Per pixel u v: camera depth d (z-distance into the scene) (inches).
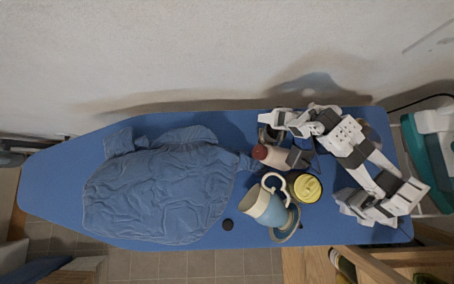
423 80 19.85
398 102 27.34
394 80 19.61
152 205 14.42
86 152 19.59
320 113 11.06
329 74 17.75
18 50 12.71
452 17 11.01
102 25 10.73
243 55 14.17
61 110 25.86
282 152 16.81
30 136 44.66
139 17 10.25
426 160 18.43
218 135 19.97
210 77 17.56
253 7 9.84
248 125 20.20
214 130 20.09
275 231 16.45
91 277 41.29
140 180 14.57
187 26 11.03
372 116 20.41
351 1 9.67
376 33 12.19
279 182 18.91
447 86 21.76
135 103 24.02
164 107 26.05
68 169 19.21
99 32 11.28
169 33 11.56
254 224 18.06
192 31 11.45
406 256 18.80
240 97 23.11
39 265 43.28
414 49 13.56
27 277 39.00
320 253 31.51
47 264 43.70
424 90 22.81
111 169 15.22
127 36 11.70
